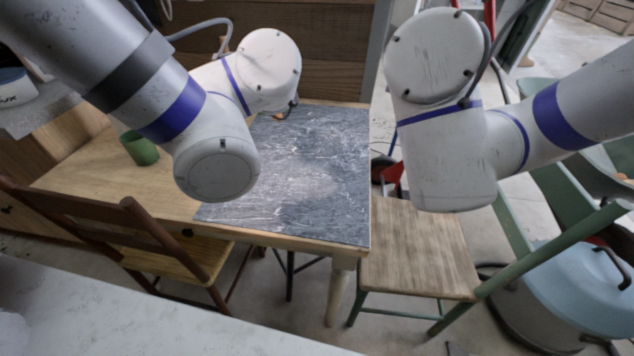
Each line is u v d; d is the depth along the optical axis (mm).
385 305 1176
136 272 929
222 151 264
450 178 287
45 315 440
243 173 294
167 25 975
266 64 367
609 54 242
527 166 317
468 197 286
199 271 740
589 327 801
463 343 1064
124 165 771
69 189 700
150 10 907
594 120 250
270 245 699
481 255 1352
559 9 5438
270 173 732
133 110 230
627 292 777
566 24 4660
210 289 837
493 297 1109
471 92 266
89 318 436
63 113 786
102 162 782
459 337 1080
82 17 182
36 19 170
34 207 593
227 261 1344
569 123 267
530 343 989
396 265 833
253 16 895
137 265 845
